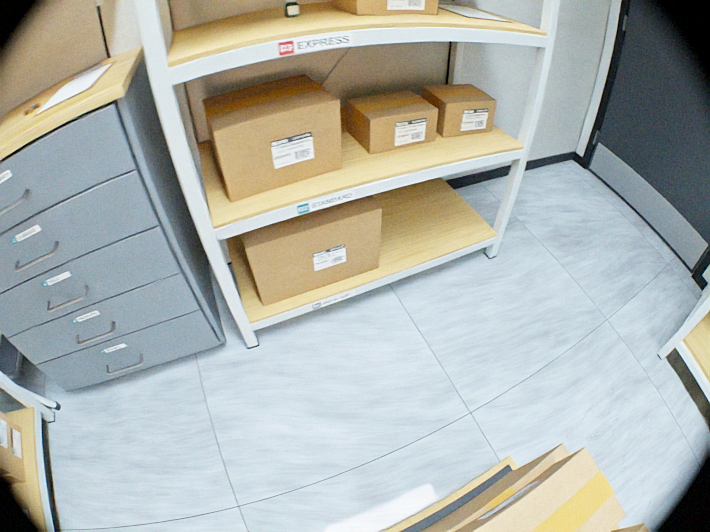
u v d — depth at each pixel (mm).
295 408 1066
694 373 873
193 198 743
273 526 810
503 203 1266
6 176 472
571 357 1132
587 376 1072
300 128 815
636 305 1258
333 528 811
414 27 657
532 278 1385
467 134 1091
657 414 911
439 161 978
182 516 802
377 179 928
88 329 844
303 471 930
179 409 1046
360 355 1190
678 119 1161
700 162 1114
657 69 1152
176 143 640
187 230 1065
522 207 1688
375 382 1123
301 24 635
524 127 1027
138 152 630
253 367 1161
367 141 981
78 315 796
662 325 1171
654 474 756
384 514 837
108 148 574
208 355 1187
